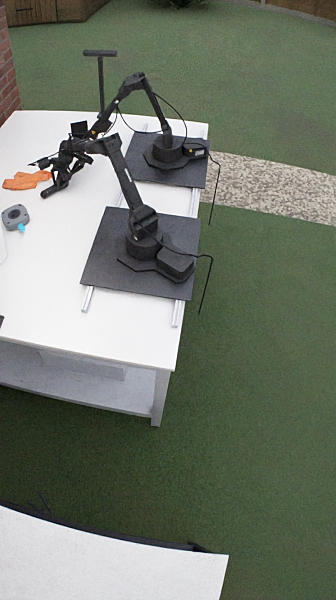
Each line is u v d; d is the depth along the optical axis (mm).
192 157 1683
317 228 2696
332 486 1681
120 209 1495
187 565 939
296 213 2791
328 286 2402
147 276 1320
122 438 1854
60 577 900
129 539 1384
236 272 2444
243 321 2246
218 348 2147
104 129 1528
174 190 1603
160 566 937
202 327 2220
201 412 1939
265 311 2287
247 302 2320
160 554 961
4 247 1328
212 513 1636
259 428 1886
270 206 2819
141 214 1251
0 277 1337
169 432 1877
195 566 936
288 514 1613
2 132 1873
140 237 1290
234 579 1426
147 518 1622
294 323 2243
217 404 1964
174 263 1285
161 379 1283
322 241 2625
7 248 1413
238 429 1885
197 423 1905
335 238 2649
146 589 890
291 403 1961
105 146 1147
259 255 2528
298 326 2231
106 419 1908
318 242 2617
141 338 1219
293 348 2149
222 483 1724
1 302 1279
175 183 1589
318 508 1618
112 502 1664
